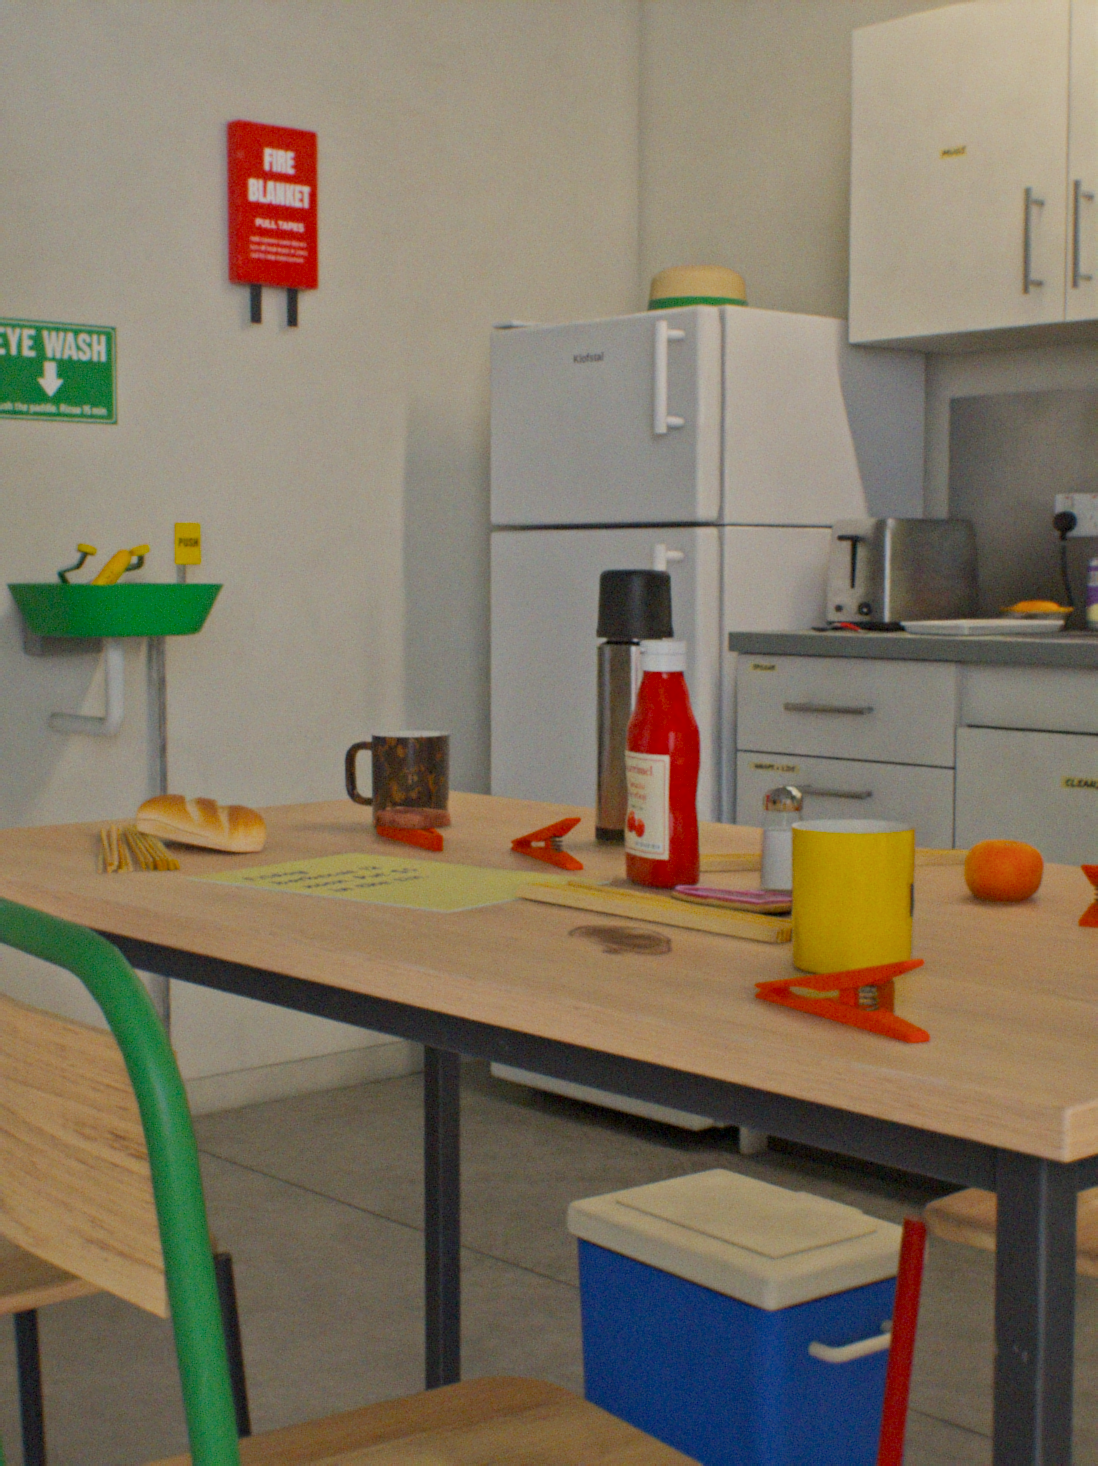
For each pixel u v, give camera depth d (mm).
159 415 3865
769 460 3761
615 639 2088
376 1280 3078
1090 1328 2886
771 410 3757
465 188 4300
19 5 3640
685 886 1723
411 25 4188
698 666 3678
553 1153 3746
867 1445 2363
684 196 4512
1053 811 3214
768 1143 3770
